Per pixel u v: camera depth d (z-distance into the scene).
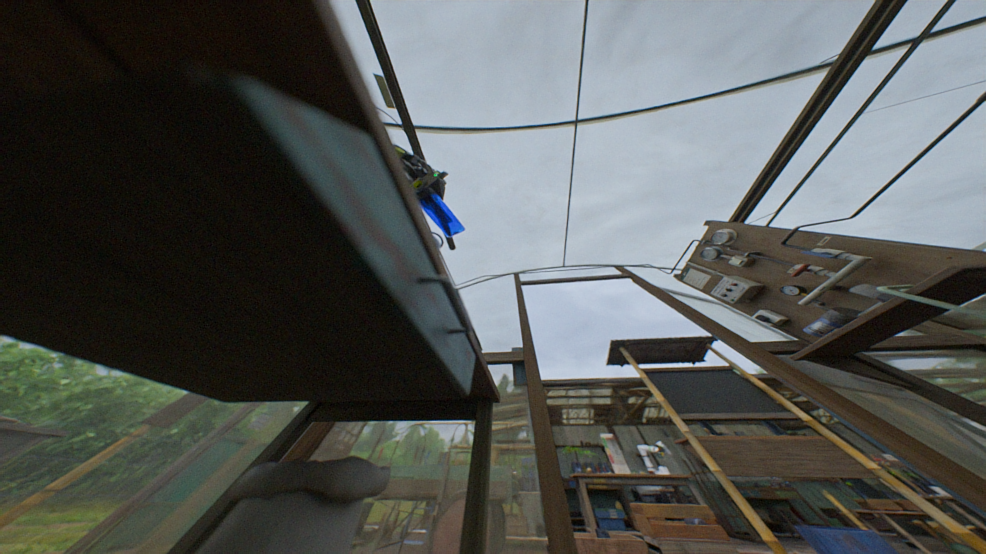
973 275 0.469
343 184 0.138
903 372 0.665
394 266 0.185
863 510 2.661
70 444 5.351
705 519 1.260
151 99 0.089
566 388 7.158
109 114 0.093
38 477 5.189
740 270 1.061
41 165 0.108
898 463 3.158
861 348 0.710
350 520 0.334
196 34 0.141
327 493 0.316
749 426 5.549
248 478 0.324
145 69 0.153
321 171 0.122
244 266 0.155
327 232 0.136
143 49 0.146
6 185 0.116
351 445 3.944
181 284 0.169
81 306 0.192
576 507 4.468
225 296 0.179
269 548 0.261
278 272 0.158
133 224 0.131
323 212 0.127
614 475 2.875
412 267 0.218
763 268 0.963
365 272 0.161
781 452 1.444
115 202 0.121
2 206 0.124
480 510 0.421
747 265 1.019
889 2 0.721
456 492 1.763
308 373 0.293
